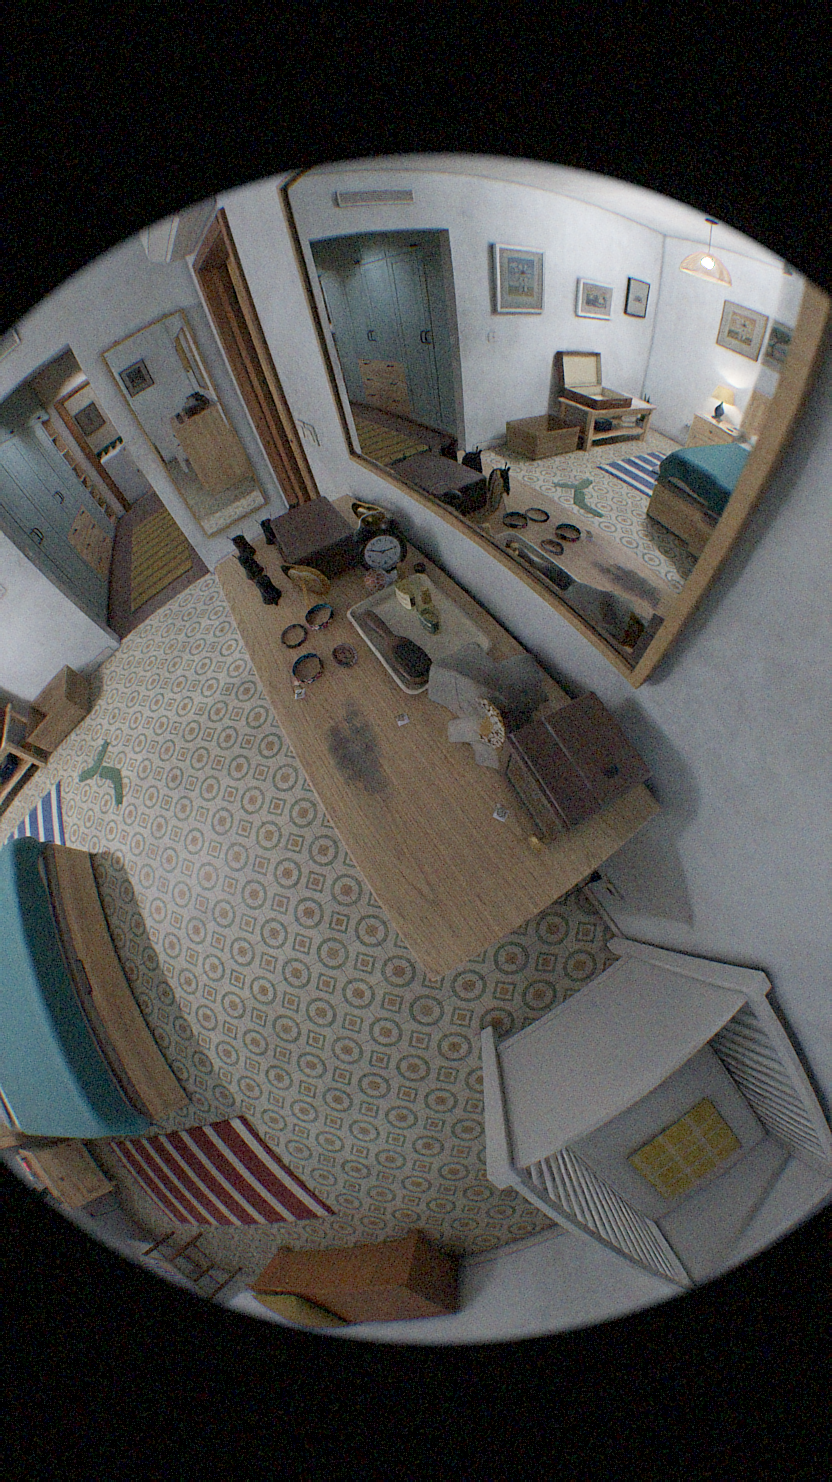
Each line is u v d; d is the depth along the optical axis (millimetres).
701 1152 560
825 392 73
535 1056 821
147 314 571
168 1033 1221
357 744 677
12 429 889
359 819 626
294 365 665
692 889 640
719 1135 575
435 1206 834
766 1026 449
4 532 947
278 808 1624
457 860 588
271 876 1511
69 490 2002
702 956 718
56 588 1500
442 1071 1153
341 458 897
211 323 836
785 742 304
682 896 693
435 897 569
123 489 3138
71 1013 853
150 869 1553
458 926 549
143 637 2195
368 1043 1218
